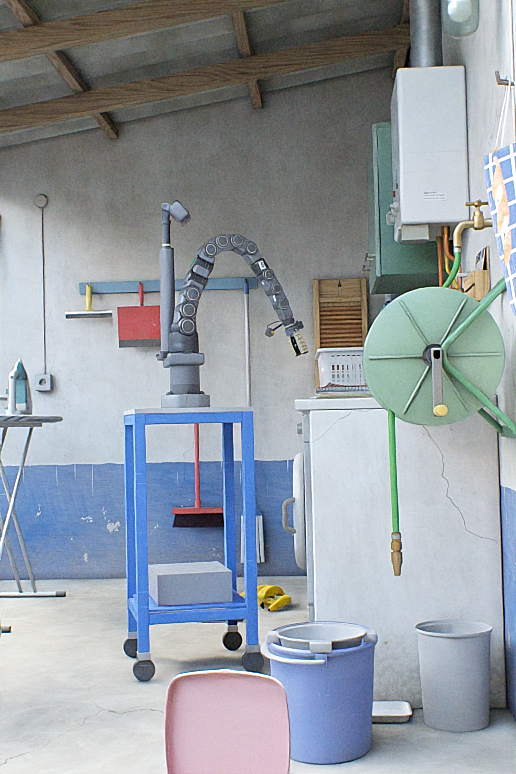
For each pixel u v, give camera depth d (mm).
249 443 3336
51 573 5531
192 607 3293
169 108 5457
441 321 2543
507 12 2570
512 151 2231
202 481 5493
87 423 5545
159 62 4770
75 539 5529
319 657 2380
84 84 4811
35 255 5595
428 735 2613
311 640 2400
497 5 2709
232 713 1380
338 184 5498
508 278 2255
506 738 2573
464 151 3311
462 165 3310
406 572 2868
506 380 2722
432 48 3454
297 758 2434
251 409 3342
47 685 3222
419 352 2544
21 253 5601
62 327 5572
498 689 2841
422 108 3324
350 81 5512
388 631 2866
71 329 5568
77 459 5542
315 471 2894
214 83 4738
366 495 2882
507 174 2239
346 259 5482
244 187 5531
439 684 2650
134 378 5536
